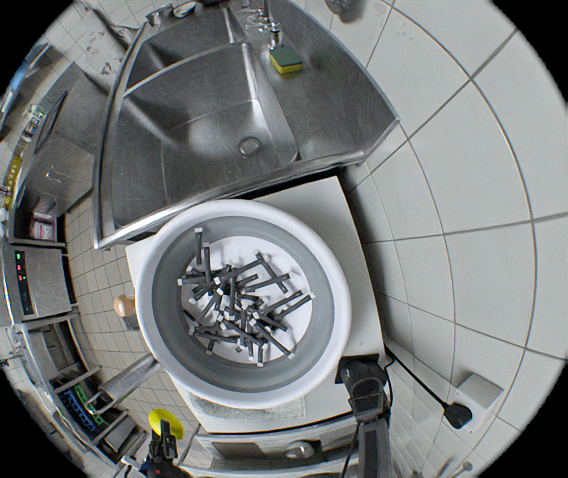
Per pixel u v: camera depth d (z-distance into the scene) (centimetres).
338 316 27.4
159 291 30.8
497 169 10.3
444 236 22.1
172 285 33.8
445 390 20.3
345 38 22.9
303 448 86.7
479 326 15.1
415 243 29.8
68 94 45.0
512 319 9.1
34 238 76.9
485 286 14.5
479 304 15.5
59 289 95.2
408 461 24.8
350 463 51.6
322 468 51.5
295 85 39.4
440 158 18.5
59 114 43.2
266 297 37.4
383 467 8.1
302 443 83.6
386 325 49.4
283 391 26.5
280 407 34.9
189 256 35.2
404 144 24.6
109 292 120.3
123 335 116.8
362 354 36.6
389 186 33.2
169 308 32.5
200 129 70.2
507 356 8.2
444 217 21.1
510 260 10.4
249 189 36.9
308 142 37.8
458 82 10.0
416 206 27.0
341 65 28.0
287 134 42.7
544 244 5.3
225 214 29.7
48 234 98.4
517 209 8.7
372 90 24.2
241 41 41.8
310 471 51.2
